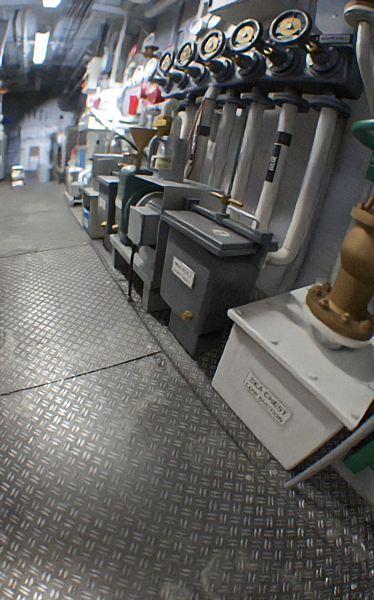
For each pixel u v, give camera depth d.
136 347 0.823
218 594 0.243
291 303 0.675
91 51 1.921
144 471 0.480
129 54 1.956
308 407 0.446
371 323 0.469
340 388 0.418
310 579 0.253
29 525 0.293
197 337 0.783
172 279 0.764
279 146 0.733
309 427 0.447
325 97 0.496
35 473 0.400
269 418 0.547
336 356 0.503
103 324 0.886
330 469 0.515
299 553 0.318
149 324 0.938
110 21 1.444
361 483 0.455
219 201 0.849
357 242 0.406
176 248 0.713
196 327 0.703
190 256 0.663
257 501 0.443
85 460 0.468
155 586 0.251
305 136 0.899
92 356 0.748
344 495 0.440
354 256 0.412
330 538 0.339
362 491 0.433
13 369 0.620
